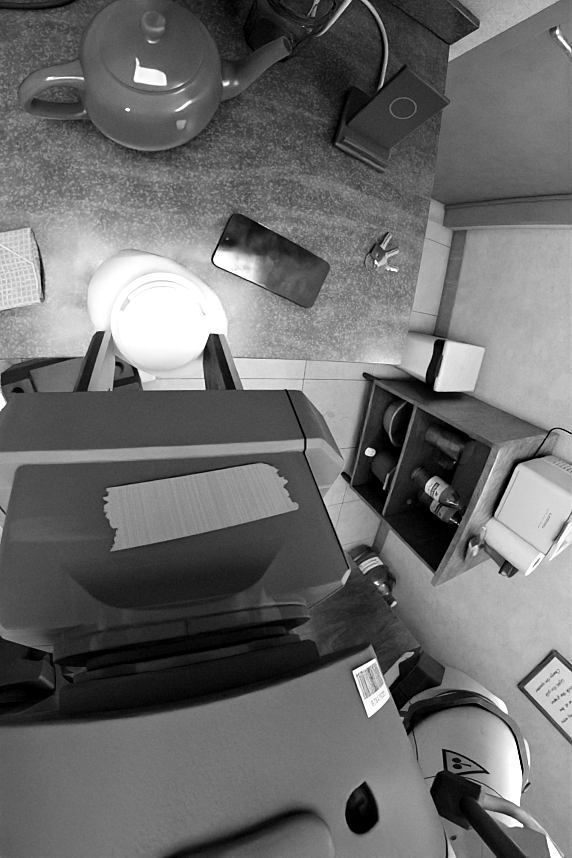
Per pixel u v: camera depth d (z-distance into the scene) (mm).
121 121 205
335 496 1932
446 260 1599
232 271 377
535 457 1078
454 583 1616
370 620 1592
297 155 352
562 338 1096
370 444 1682
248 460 87
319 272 421
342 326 478
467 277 1509
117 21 148
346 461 1852
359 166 387
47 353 329
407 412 1701
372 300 481
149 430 82
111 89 180
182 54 175
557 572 1093
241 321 415
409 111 302
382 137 354
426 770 100
